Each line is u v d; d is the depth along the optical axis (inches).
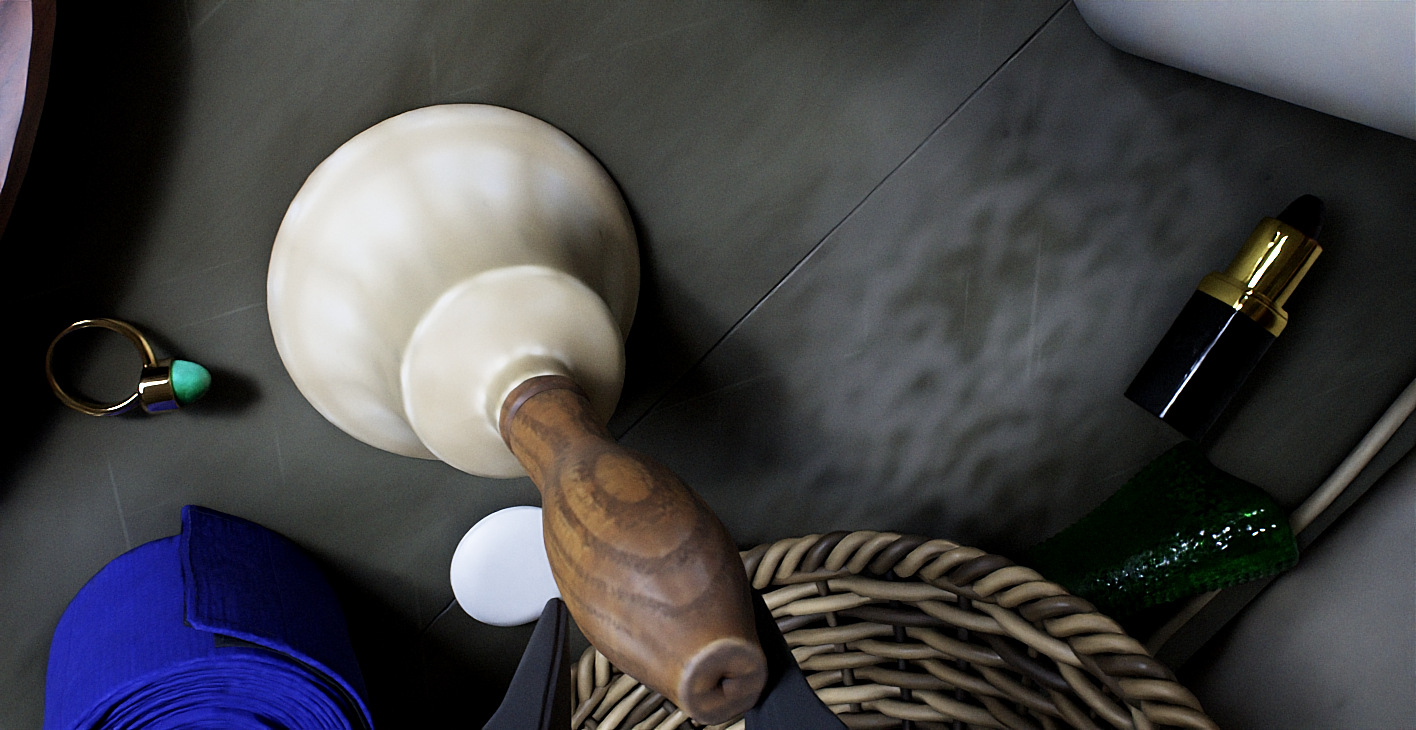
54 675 11.72
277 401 12.38
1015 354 15.12
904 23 13.16
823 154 13.38
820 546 13.04
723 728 13.93
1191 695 10.86
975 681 12.45
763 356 13.99
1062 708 11.75
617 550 7.71
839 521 15.13
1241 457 16.92
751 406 14.17
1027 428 15.57
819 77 13.06
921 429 15.05
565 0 11.95
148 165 11.27
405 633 13.73
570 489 8.38
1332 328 16.63
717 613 7.31
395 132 11.63
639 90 12.48
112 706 10.72
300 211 11.63
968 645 12.42
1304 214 15.09
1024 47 13.72
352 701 11.45
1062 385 15.52
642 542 7.68
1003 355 15.07
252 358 12.16
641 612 7.44
